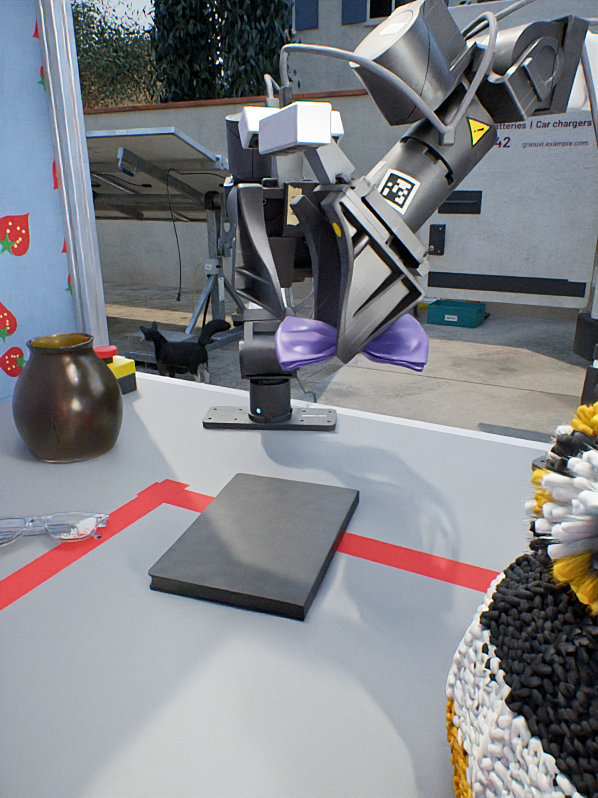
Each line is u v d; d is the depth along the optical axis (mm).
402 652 494
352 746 414
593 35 491
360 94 5393
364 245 443
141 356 3965
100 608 548
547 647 293
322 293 512
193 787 387
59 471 805
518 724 285
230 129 618
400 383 3667
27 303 1065
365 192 431
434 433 912
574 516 266
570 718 267
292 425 924
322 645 503
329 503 686
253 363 879
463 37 493
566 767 260
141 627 525
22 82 995
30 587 577
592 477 262
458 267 3160
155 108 6361
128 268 7185
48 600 559
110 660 489
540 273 2992
